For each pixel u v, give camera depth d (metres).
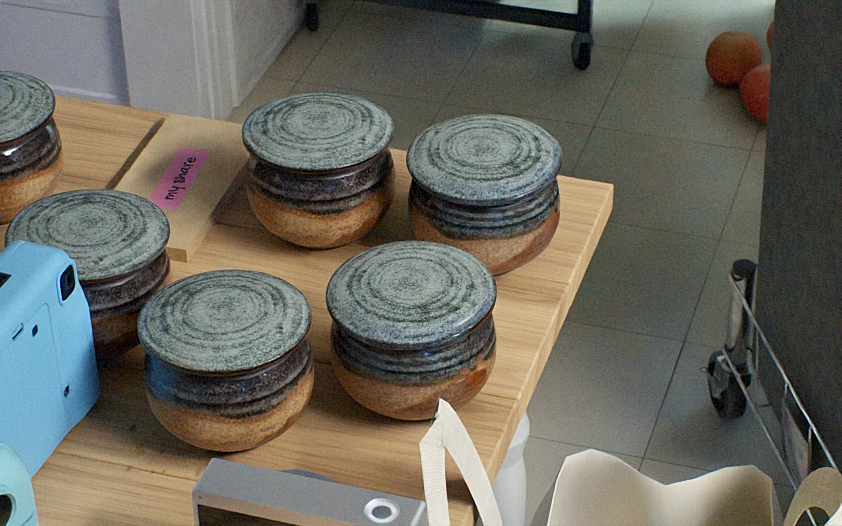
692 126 2.982
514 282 1.414
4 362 1.188
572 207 1.487
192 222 1.460
